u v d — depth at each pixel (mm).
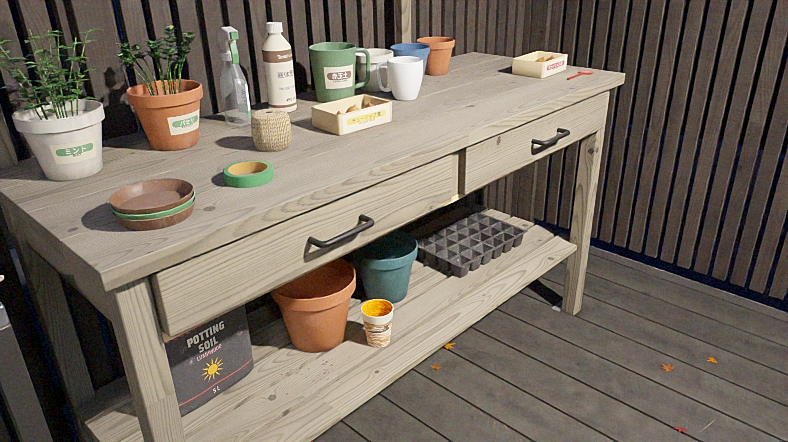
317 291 1588
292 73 1406
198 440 1241
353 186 1059
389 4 1815
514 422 1631
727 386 1744
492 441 1573
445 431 1607
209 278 907
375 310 1528
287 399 1344
